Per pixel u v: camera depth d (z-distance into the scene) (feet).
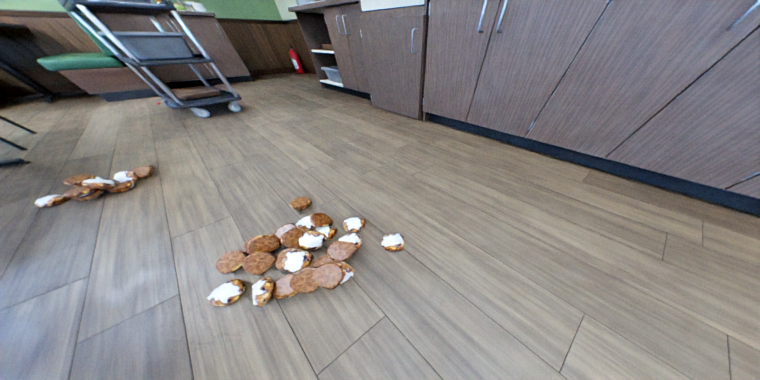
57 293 1.698
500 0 2.657
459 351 1.387
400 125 4.932
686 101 2.152
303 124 4.982
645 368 1.318
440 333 1.472
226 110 5.921
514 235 2.200
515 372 1.301
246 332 1.476
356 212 2.485
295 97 7.202
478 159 3.565
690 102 2.139
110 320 1.536
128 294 1.692
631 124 2.551
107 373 1.295
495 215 2.446
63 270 1.864
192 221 2.362
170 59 4.543
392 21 3.902
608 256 1.990
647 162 2.678
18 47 6.793
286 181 3.017
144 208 2.539
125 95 6.786
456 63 3.574
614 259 1.963
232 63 8.837
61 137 4.322
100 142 4.121
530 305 1.626
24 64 7.038
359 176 3.126
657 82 2.203
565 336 1.457
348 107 6.187
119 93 6.682
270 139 4.250
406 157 3.622
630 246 2.086
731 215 2.450
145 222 2.348
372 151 3.810
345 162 3.476
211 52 8.238
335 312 1.583
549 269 1.878
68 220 2.372
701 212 2.492
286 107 6.178
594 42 2.328
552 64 2.701
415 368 1.316
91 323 1.520
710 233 2.226
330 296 1.681
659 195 2.759
